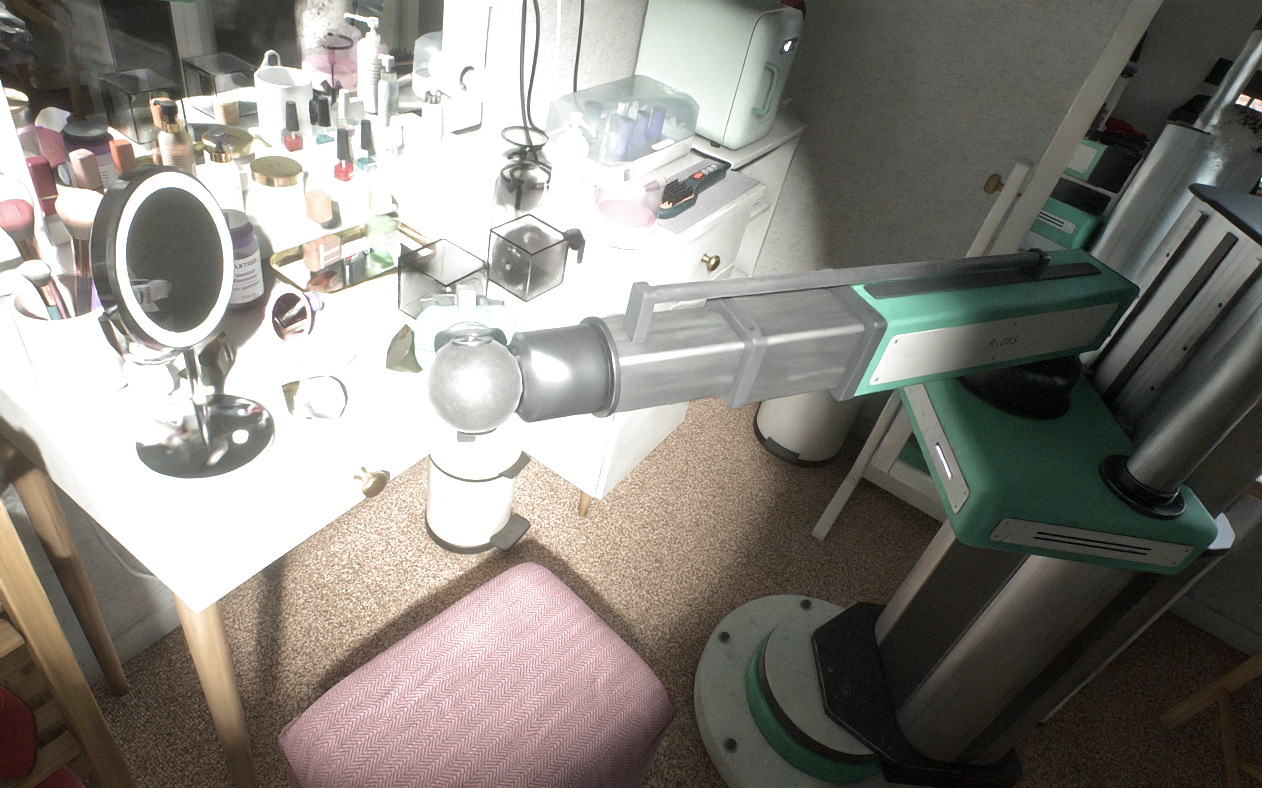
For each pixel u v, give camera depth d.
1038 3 1.520
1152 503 0.814
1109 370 0.992
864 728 1.319
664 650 1.535
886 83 1.739
